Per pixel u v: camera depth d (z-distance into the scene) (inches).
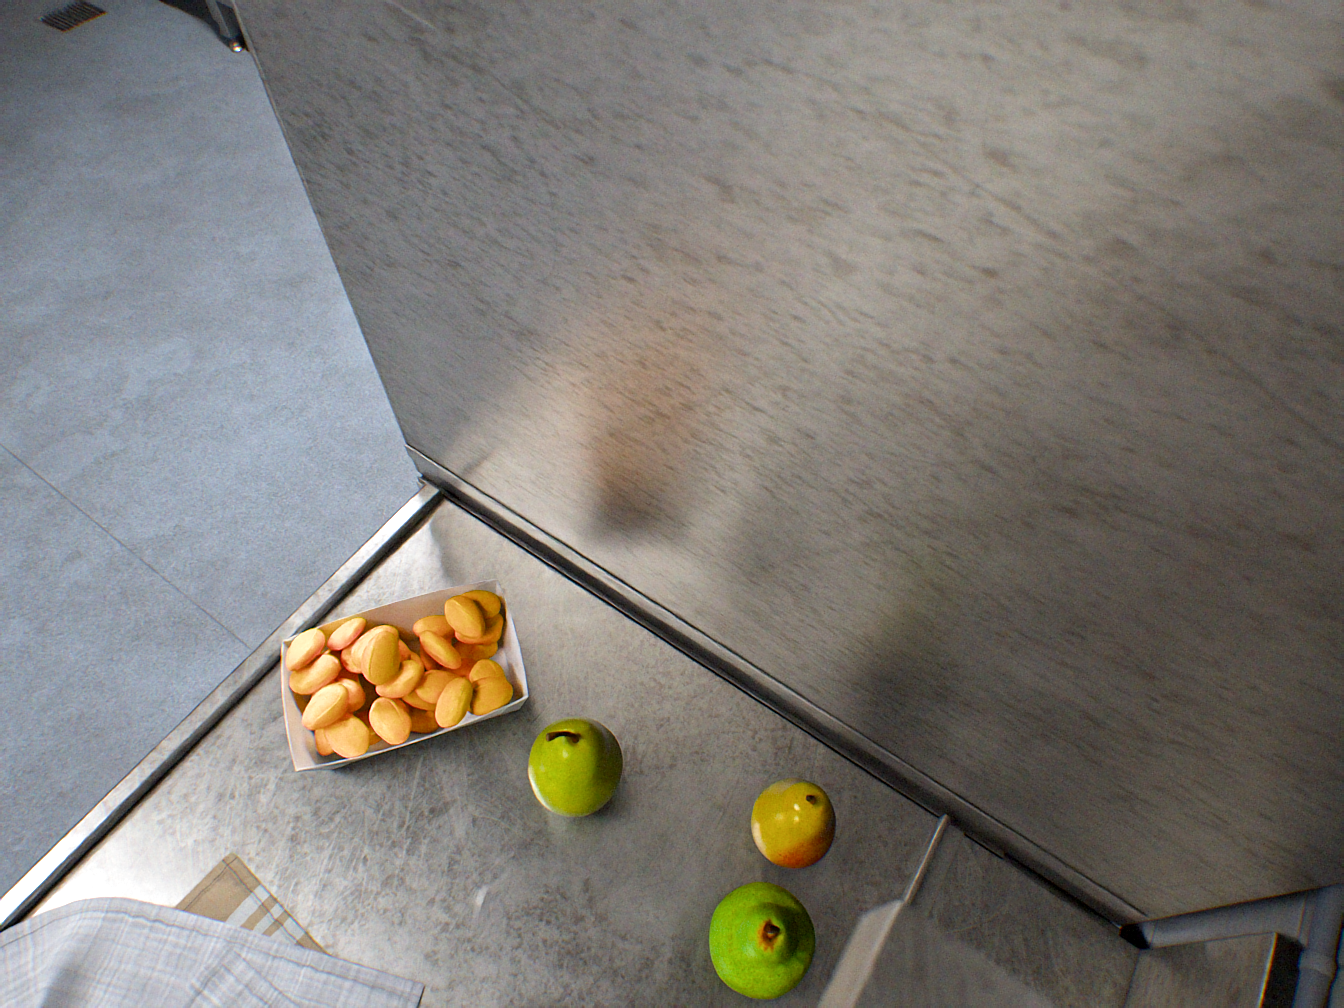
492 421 24.36
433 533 29.79
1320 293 8.89
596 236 15.51
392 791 24.71
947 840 24.40
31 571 65.94
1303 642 12.45
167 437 73.92
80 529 68.28
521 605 28.32
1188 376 10.51
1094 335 10.89
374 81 16.06
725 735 26.04
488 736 25.75
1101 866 21.73
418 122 16.19
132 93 104.59
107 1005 21.28
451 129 15.74
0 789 56.46
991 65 9.24
